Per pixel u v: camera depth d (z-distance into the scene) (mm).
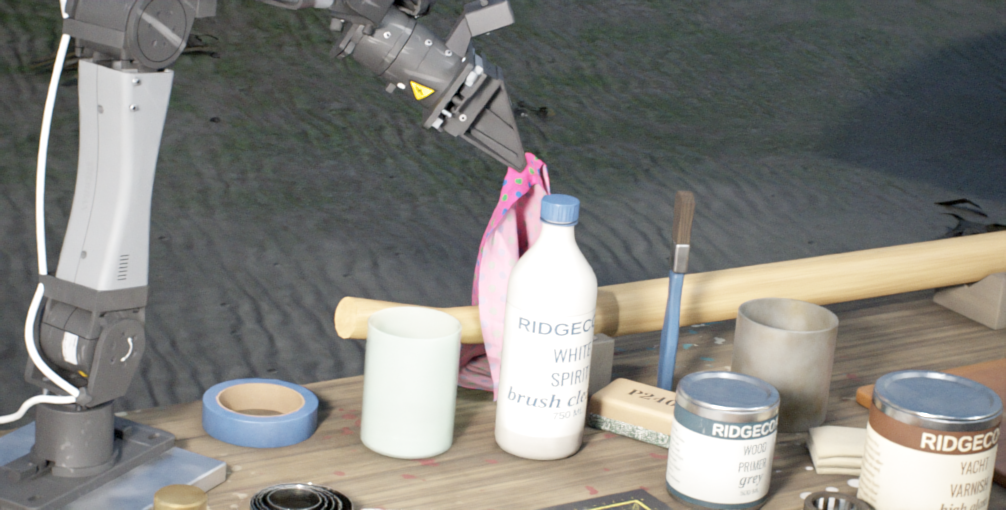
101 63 1749
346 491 1857
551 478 1917
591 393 2096
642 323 2144
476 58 1989
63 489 1749
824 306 2420
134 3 1690
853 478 1972
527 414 1935
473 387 2102
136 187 1739
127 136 1721
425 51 1973
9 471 1759
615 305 2120
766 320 2121
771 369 2042
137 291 1768
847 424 2094
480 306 2029
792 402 2050
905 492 1829
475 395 2087
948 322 2403
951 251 2361
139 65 1711
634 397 2029
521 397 1933
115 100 1714
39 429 1777
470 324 2033
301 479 1872
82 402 1747
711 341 2283
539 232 2070
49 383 1779
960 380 1889
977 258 2381
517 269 1921
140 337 1780
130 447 1838
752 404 1863
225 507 1807
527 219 2088
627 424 2015
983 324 2403
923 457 1815
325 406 2030
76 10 1717
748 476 1867
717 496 1867
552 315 1904
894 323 2385
